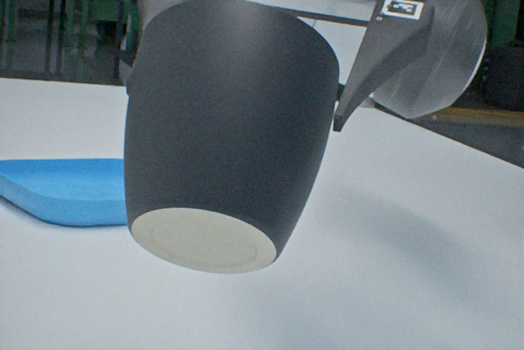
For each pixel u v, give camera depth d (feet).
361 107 6.536
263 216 1.411
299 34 1.492
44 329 2.224
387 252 3.149
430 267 3.034
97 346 2.161
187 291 2.579
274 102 1.436
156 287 2.584
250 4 1.481
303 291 2.679
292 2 1.885
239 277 2.739
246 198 1.397
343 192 3.946
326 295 2.666
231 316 2.431
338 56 2.452
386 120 6.078
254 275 2.771
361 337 2.384
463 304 2.714
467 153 5.189
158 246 1.504
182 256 1.527
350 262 2.996
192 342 2.240
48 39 39.849
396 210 3.735
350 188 4.033
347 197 3.865
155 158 1.420
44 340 2.162
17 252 2.749
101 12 38.073
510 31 34.191
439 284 2.872
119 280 2.608
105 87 6.201
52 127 4.667
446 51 2.394
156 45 1.499
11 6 37.013
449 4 2.412
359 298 2.670
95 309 2.380
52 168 3.548
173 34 1.484
